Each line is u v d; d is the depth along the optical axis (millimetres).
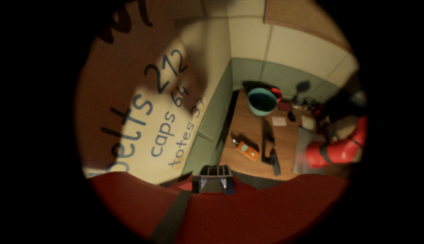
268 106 454
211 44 172
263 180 849
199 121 220
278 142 378
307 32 120
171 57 82
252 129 448
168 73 88
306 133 342
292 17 110
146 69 57
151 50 53
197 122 208
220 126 485
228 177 78
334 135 223
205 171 99
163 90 89
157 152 93
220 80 313
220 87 329
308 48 173
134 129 58
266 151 372
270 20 156
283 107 462
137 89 55
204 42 143
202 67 170
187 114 157
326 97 290
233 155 397
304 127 370
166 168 112
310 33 115
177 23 67
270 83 463
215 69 240
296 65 274
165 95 94
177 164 146
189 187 60
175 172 141
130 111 52
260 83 499
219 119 425
